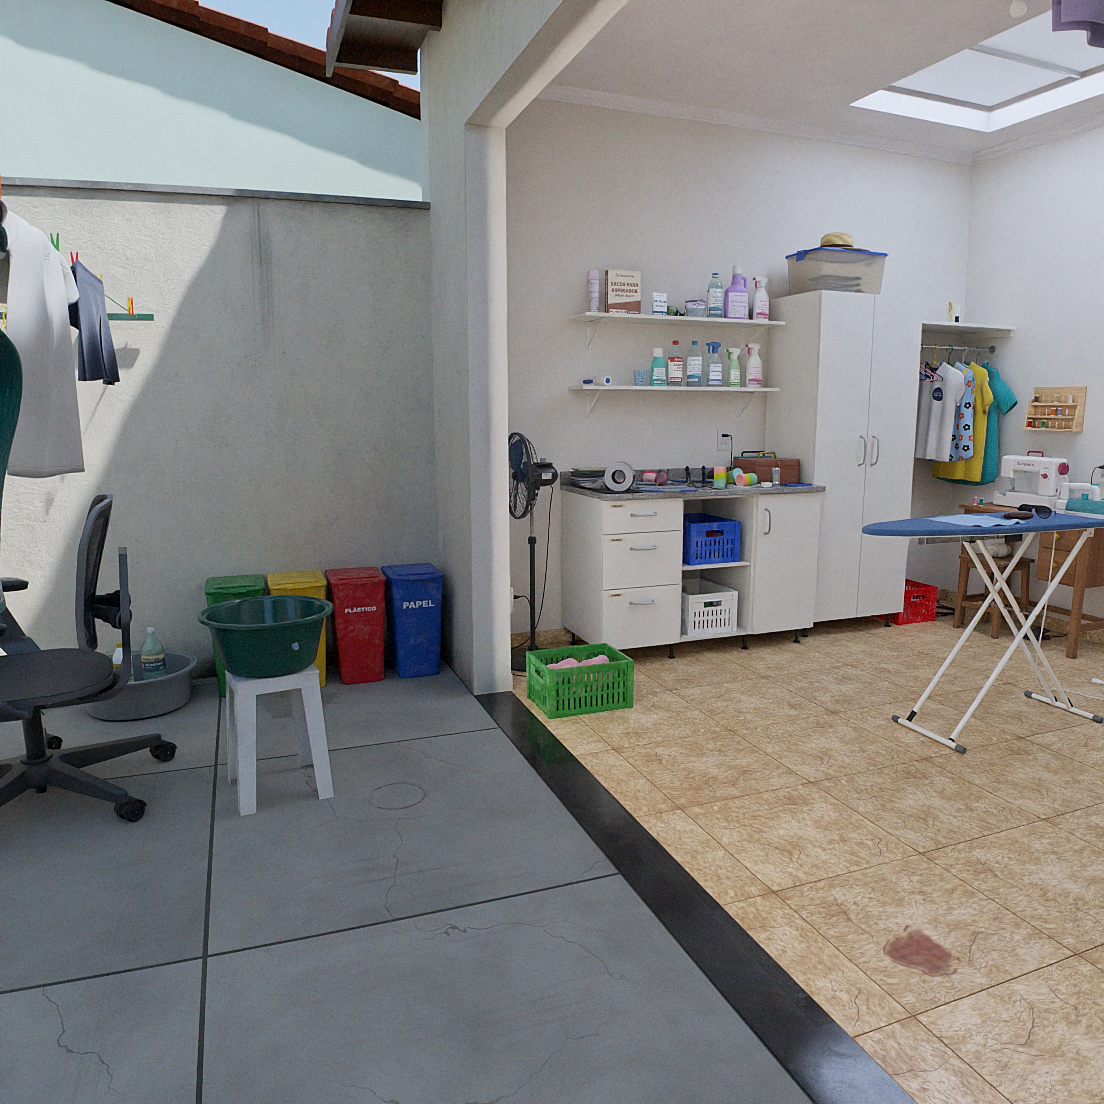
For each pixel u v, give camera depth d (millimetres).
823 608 4740
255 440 3972
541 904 2201
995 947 1984
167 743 3076
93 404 3696
